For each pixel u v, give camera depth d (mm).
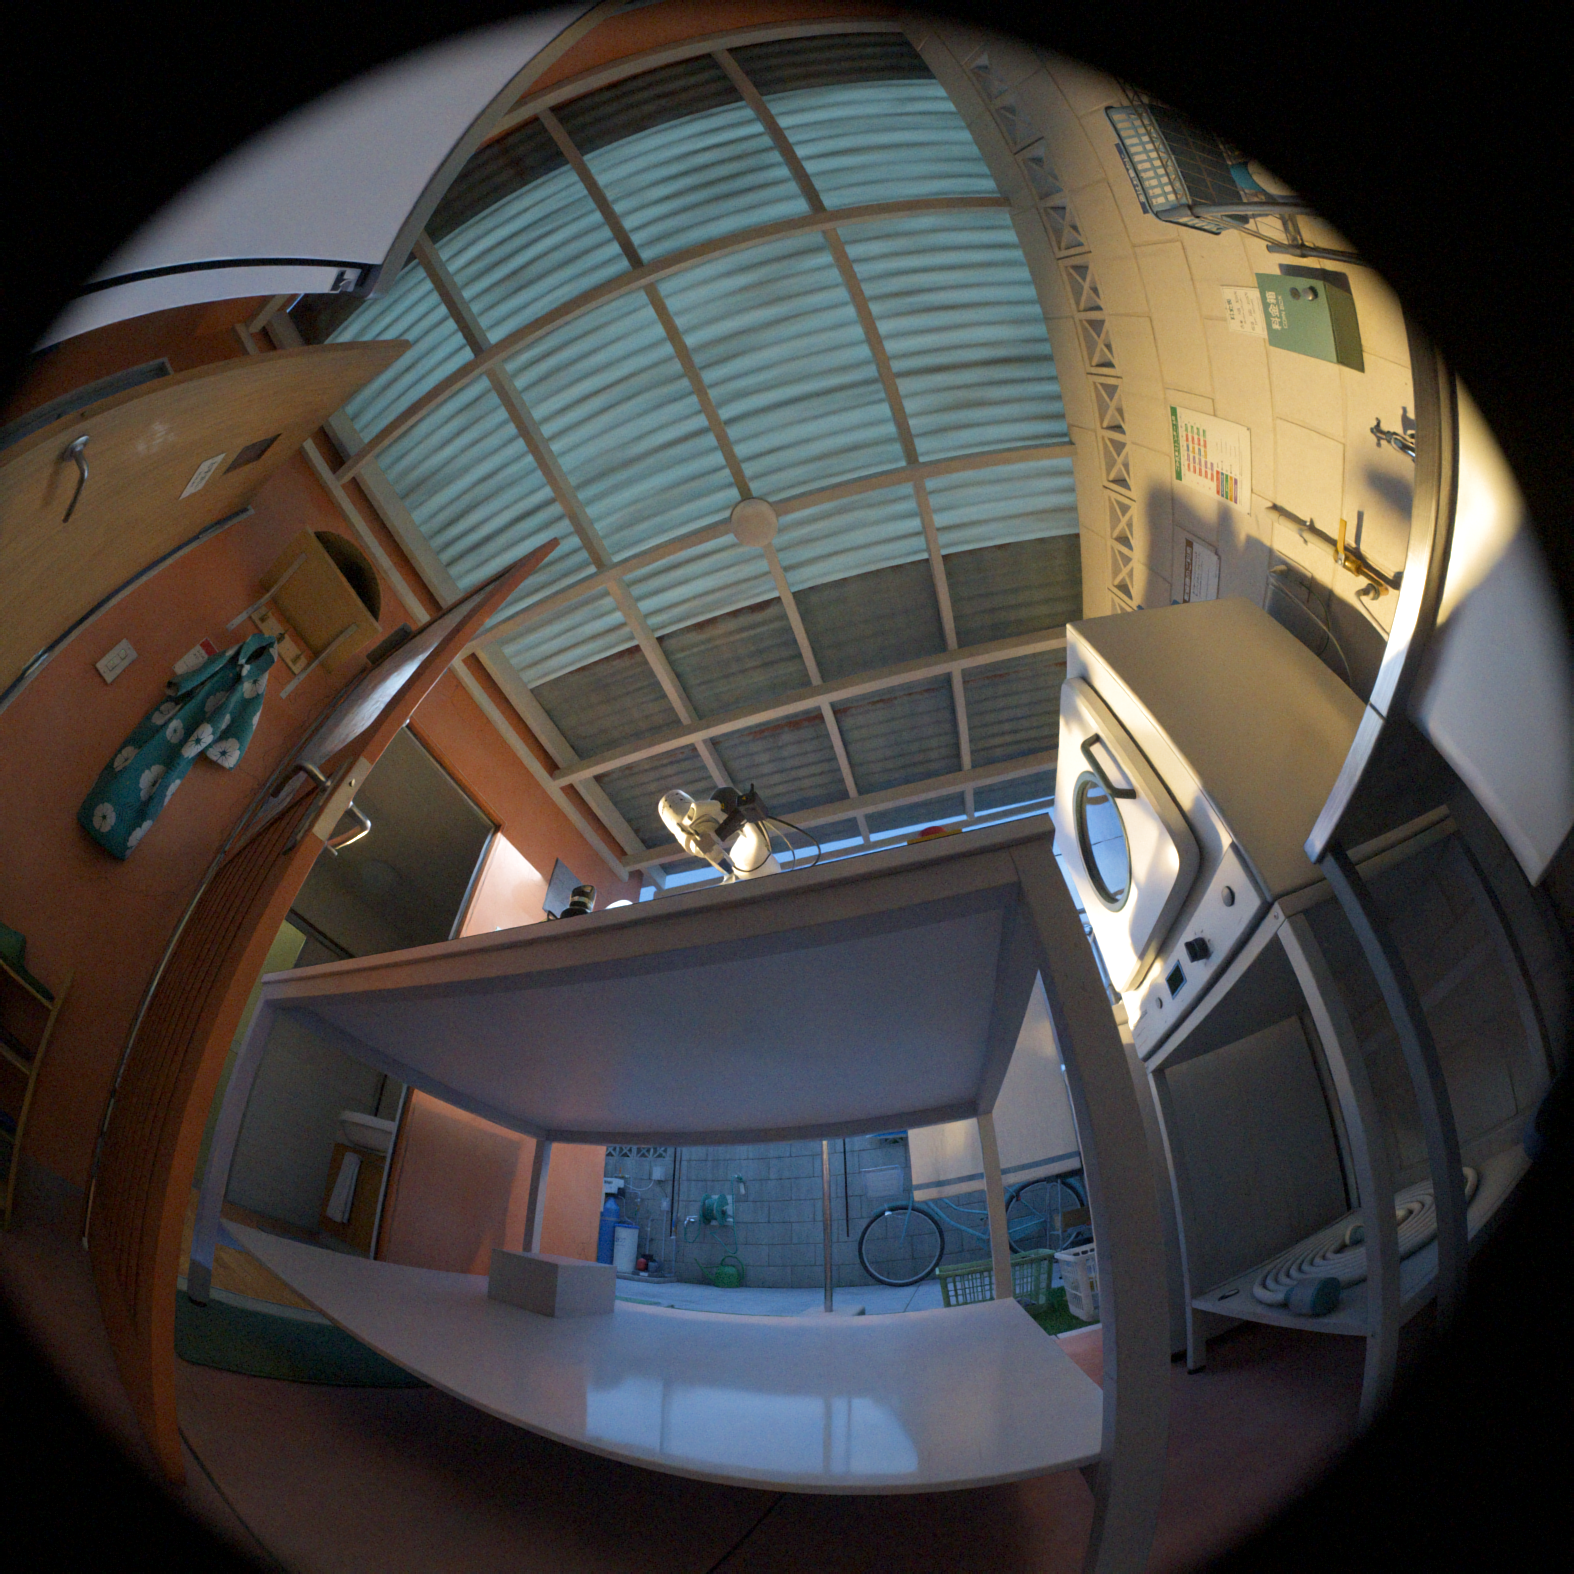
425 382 1210
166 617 741
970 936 622
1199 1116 769
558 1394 383
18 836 352
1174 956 684
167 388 216
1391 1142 358
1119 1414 146
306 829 516
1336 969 543
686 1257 3800
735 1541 249
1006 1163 1814
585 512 1678
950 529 1655
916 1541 206
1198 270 276
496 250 836
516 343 1040
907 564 1802
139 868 682
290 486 1102
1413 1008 193
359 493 1427
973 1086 1169
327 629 1209
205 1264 455
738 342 1201
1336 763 434
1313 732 479
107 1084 472
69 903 480
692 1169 4362
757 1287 3448
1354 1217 305
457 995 698
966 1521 224
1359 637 442
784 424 1421
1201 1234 606
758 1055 940
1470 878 215
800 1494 371
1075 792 975
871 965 674
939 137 434
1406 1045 191
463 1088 1339
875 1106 1267
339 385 678
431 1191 1253
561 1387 410
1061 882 446
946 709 2308
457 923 1772
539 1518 247
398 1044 1079
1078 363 910
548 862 2352
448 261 826
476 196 626
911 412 1333
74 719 501
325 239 83
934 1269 2870
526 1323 721
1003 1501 246
